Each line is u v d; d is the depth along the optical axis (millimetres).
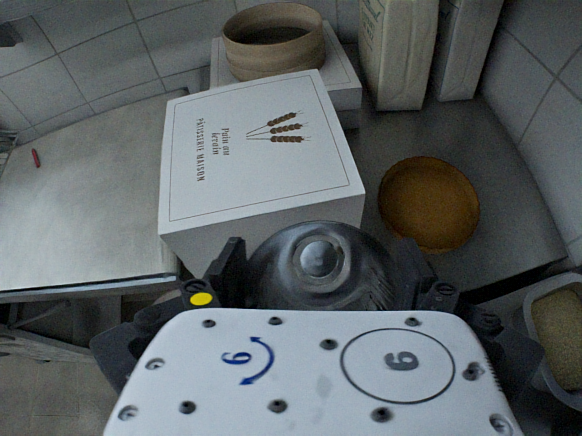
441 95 667
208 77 816
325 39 665
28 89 749
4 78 699
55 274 579
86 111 885
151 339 114
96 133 773
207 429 56
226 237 338
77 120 905
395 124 663
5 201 713
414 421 55
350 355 77
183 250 348
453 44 542
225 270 138
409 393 63
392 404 60
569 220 462
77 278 569
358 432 54
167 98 795
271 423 58
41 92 772
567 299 398
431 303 110
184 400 65
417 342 80
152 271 561
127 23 675
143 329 114
